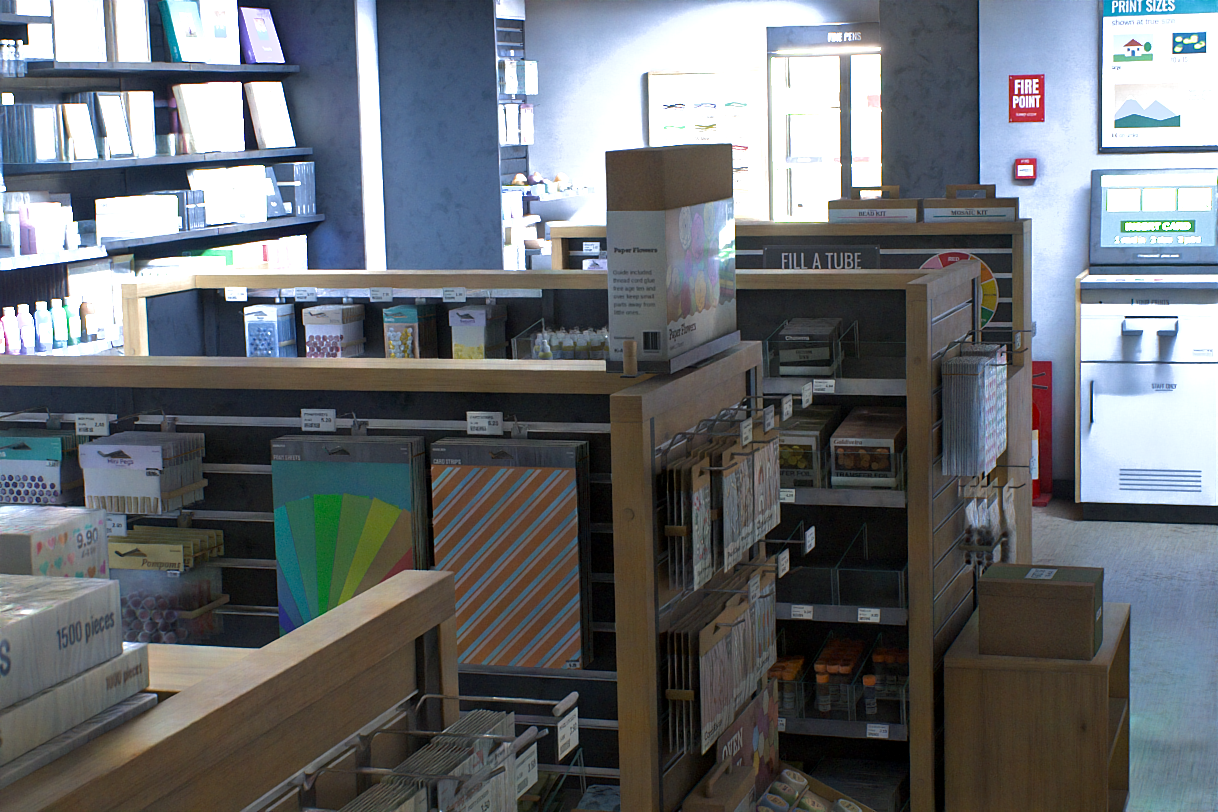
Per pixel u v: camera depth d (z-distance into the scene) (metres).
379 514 3.345
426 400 3.381
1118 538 8.799
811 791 3.575
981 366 4.775
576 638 3.277
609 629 3.345
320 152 8.776
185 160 7.800
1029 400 6.910
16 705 1.353
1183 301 8.919
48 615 1.389
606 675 3.369
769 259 7.028
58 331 6.895
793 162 11.382
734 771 3.173
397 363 3.411
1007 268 6.814
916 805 4.759
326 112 8.746
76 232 7.027
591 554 3.335
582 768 3.401
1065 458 9.688
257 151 8.327
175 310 5.364
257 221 8.288
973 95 9.698
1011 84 9.538
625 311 3.106
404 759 1.791
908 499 4.674
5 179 7.280
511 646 3.310
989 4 9.524
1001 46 9.532
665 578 3.113
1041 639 4.701
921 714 4.728
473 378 3.317
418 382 3.345
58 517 1.602
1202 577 8.057
